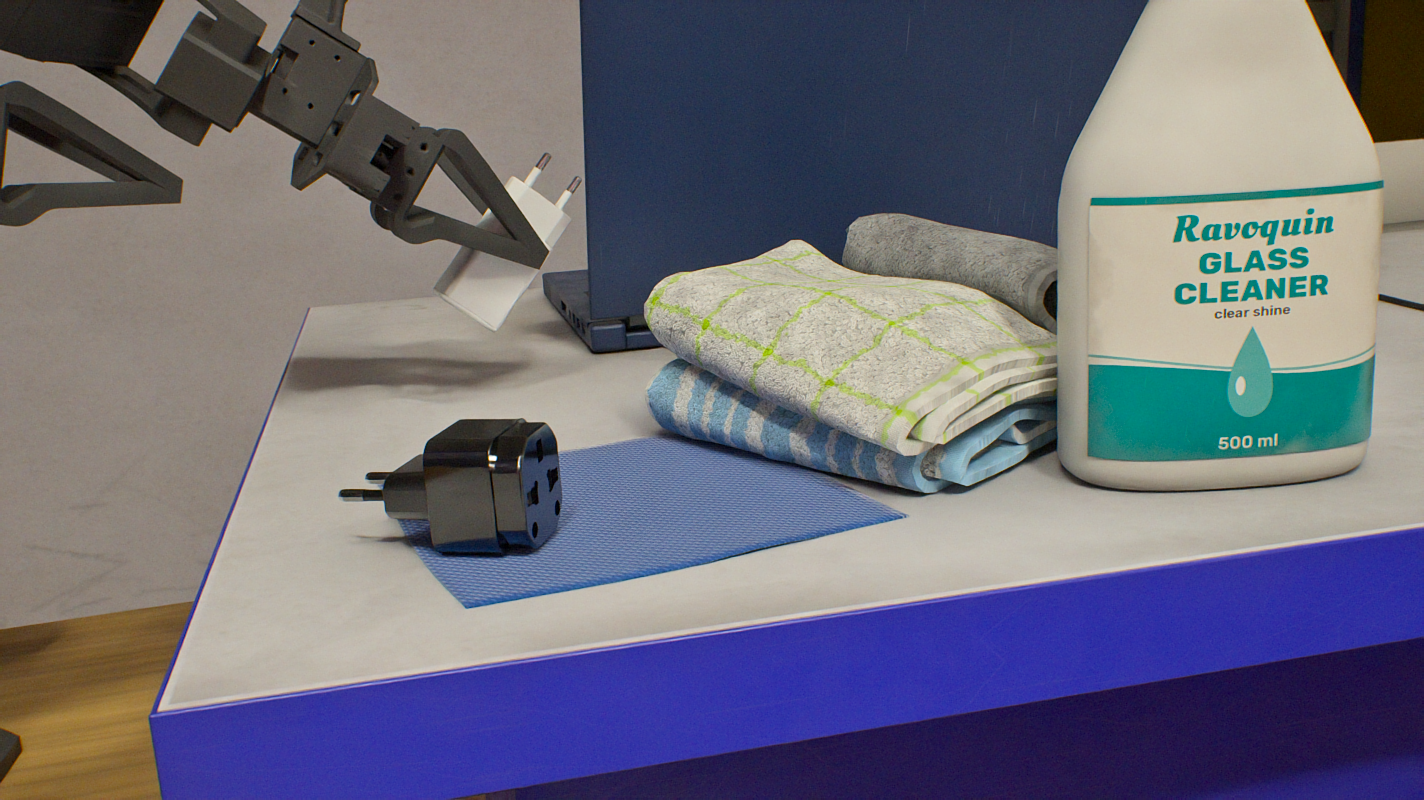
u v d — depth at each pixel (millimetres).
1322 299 434
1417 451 481
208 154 1922
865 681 370
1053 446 514
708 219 723
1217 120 424
